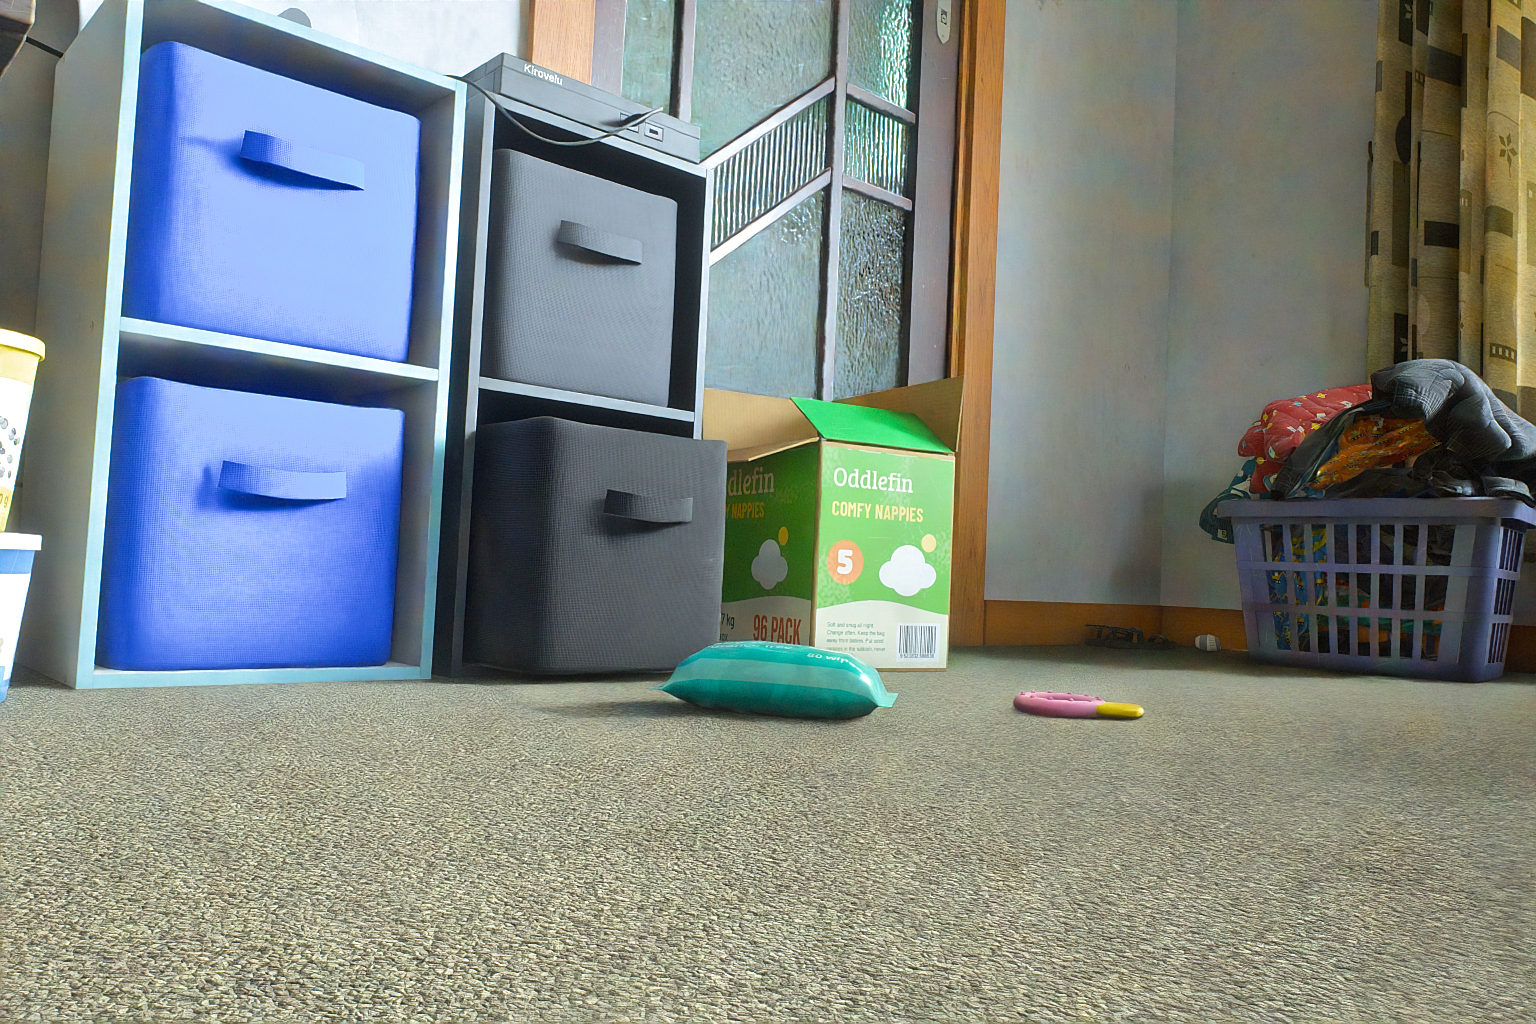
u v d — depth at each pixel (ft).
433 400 3.783
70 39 3.986
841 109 6.679
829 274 6.602
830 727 2.984
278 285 3.457
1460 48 7.437
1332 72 8.299
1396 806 2.210
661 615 3.948
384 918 1.236
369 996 1.015
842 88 6.686
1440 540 6.099
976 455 7.328
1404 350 7.614
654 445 3.944
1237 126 8.799
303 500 3.488
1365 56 8.137
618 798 1.937
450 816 1.743
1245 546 6.663
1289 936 1.324
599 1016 0.993
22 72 3.890
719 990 1.068
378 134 3.678
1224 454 8.693
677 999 1.041
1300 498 6.457
